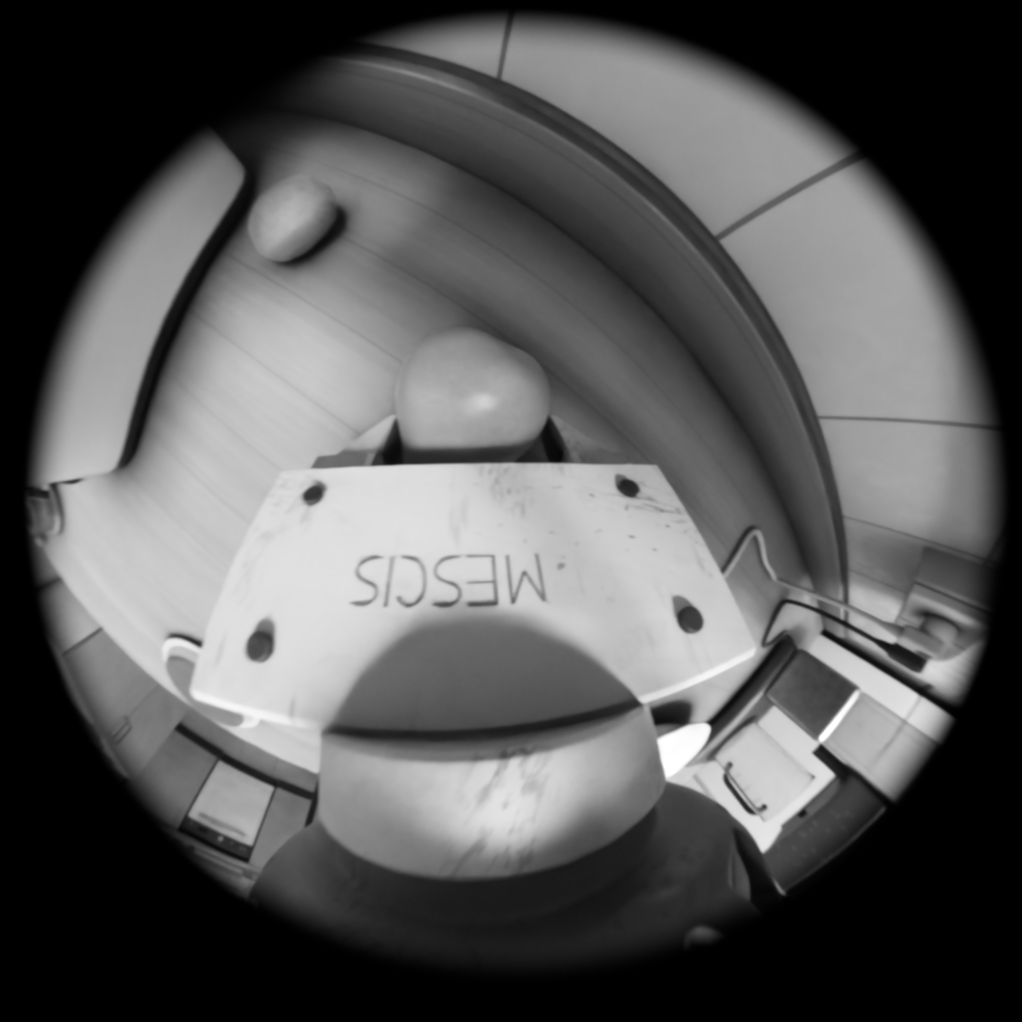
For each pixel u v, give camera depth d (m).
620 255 0.126
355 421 0.135
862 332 0.062
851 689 0.164
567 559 0.055
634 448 0.173
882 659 0.252
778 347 0.116
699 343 0.151
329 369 0.125
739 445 0.195
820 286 0.064
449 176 0.106
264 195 0.057
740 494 0.206
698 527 0.201
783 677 0.264
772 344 0.113
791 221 0.051
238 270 0.091
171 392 0.096
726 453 0.193
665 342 0.161
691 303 0.126
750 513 0.216
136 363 0.066
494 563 0.052
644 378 0.164
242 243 0.086
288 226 0.073
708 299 0.115
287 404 0.123
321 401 0.128
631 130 0.054
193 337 0.093
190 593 0.125
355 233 0.106
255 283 0.098
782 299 0.087
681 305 0.133
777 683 0.266
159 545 0.111
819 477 0.153
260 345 0.110
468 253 0.125
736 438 0.192
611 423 0.166
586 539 0.059
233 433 0.117
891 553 0.128
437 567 0.050
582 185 0.090
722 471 0.195
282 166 0.073
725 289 0.101
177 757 0.662
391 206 0.106
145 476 0.099
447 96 0.052
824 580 0.260
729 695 0.313
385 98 0.053
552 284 0.139
